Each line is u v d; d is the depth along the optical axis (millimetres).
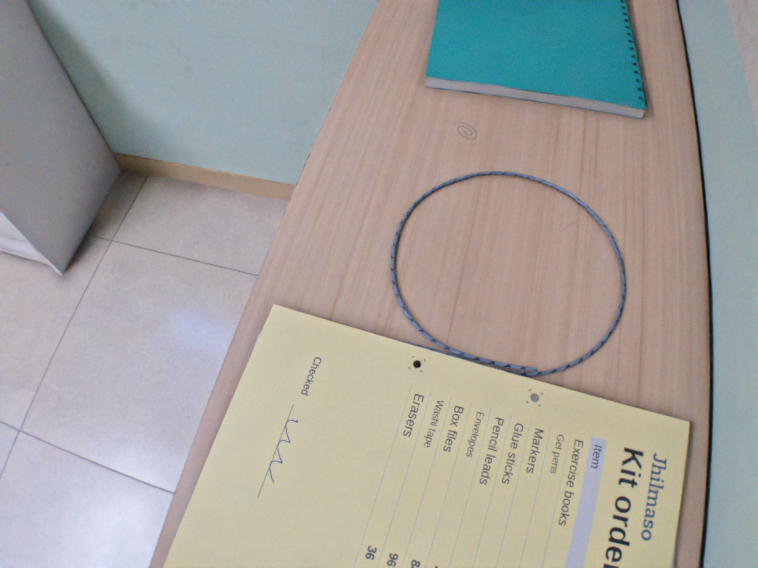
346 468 325
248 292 1428
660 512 304
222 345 1358
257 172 1486
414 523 308
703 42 485
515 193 429
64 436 1246
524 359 363
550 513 308
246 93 1213
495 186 432
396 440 332
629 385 352
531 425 334
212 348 1355
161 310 1408
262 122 1291
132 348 1357
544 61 486
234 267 1465
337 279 395
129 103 1345
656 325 372
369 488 319
